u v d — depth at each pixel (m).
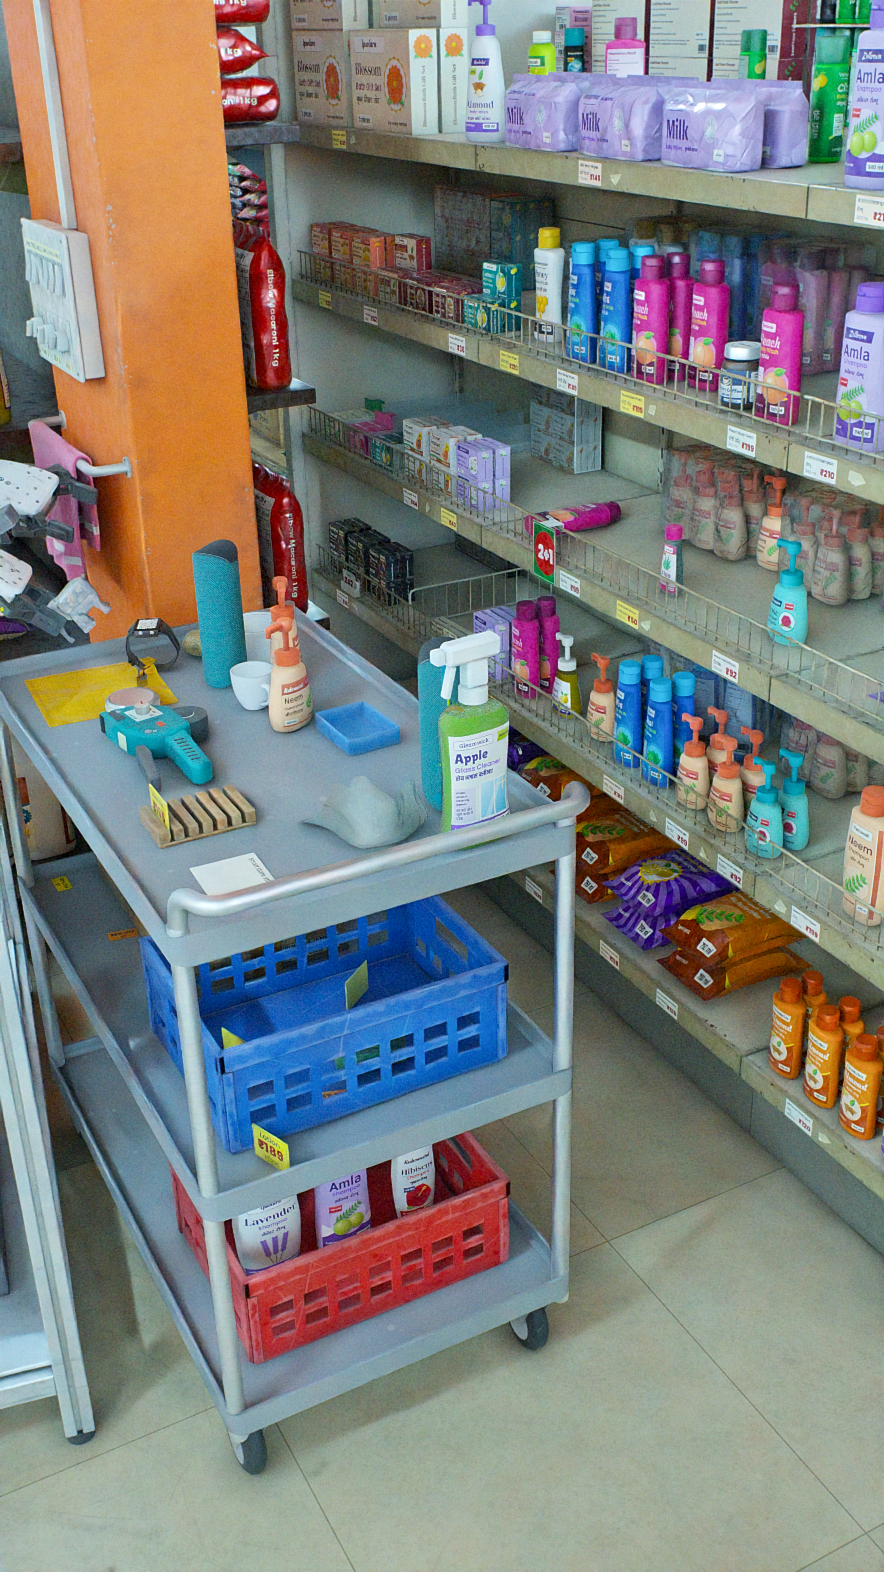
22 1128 1.888
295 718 2.128
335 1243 2.032
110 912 2.414
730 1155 2.627
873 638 2.394
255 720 2.180
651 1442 2.109
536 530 2.768
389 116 2.962
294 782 2.001
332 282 3.421
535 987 3.091
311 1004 2.155
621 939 2.911
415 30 2.826
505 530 2.934
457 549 3.907
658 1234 2.464
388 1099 1.976
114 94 2.207
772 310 2.133
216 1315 1.885
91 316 2.412
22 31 2.425
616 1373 2.217
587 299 2.551
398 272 3.135
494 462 3.024
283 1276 2.001
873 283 1.989
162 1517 2.025
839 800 2.642
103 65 2.185
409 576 3.551
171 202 2.303
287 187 3.434
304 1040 1.862
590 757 2.818
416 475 3.248
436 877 1.762
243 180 6.426
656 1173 2.592
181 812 1.887
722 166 2.133
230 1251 2.024
